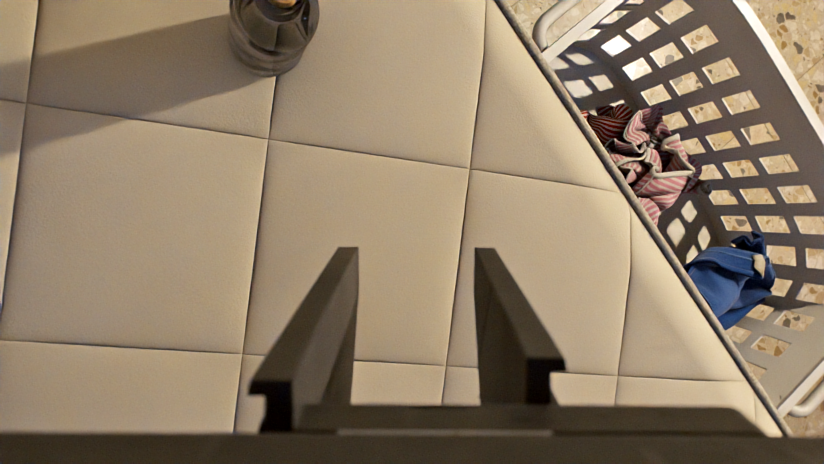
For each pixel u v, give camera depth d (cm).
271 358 7.7
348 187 37.7
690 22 88.9
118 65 34.1
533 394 7.9
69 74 33.5
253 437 6.2
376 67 37.9
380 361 38.5
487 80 39.8
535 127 40.8
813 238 97.5
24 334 33.3
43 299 33.5
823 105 119.7
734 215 107.9
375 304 38.3
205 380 35.8
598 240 42.3
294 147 36.8
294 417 7.2
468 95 39.5
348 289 12.8
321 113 37.1
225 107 35.7
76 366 34.0
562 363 7.8
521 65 41.0
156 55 34.6
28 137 33.1
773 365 92.0
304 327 8.9
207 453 5.9
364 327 38.2
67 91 33.5
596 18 76.6
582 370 42.3
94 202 34.0
